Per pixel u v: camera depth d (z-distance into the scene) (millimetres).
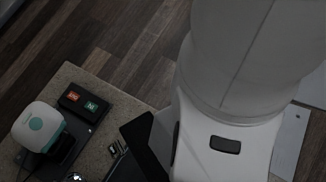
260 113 244
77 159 881
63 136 838
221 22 196
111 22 2159
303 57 195
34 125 713
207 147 251
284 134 1754
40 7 2264
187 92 262
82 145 889
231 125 255
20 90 2027
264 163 250
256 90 226
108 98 942
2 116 1970
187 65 253
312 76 894
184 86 263
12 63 2109
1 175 885
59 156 843
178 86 271
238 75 214
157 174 499
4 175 884
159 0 2191
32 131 712
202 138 253
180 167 247
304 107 1814
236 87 228
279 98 240
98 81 967
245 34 189
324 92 874
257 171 248
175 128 269
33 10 2260
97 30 2145
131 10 2181
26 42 2162
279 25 178
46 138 717
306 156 1713
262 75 207
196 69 245
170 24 2108
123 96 940
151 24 2123
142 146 517
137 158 510
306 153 1719
